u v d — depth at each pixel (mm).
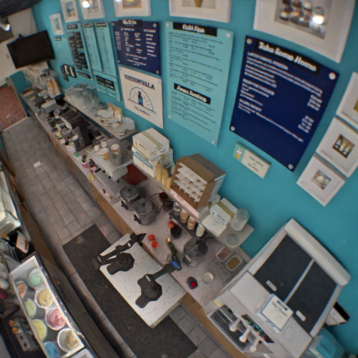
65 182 3939
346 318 992
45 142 4825
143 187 2500
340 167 685
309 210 1014
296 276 986
